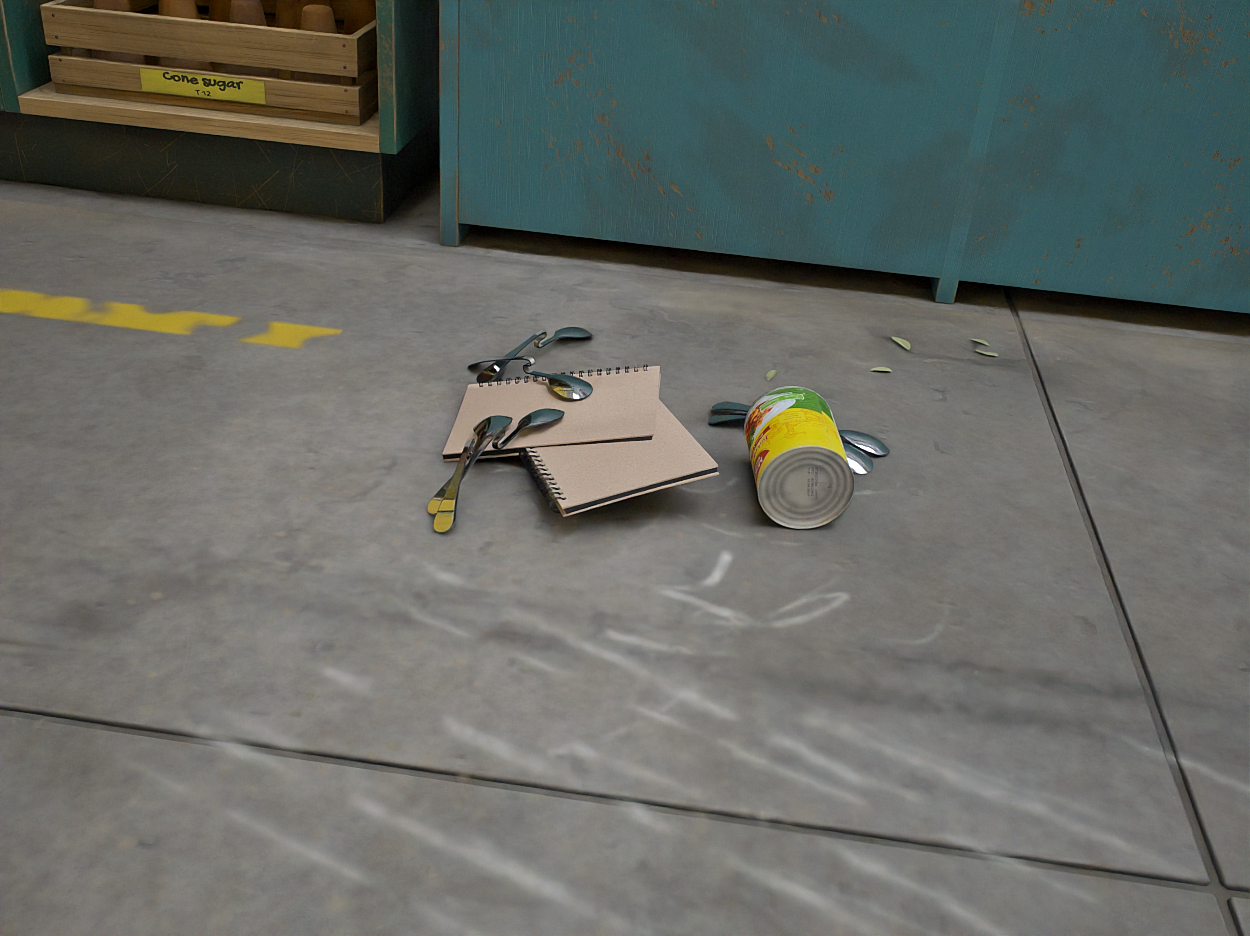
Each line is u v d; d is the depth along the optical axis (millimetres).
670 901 673
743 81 1332
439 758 752
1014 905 688
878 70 1309
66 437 1039
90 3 1506
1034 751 796
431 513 975
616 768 756
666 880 685
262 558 913
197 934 634
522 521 980
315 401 1123
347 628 851
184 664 808
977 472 1099
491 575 916
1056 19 1263
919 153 1346
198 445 1043
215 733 758
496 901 665
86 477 989
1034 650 886
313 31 1406
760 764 768
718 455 1091
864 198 1378
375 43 1464
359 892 664
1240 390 1285
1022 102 1307
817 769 768
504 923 653
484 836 703
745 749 778
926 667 860
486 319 1301
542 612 882
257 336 1225
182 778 724
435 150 1718
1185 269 1373
